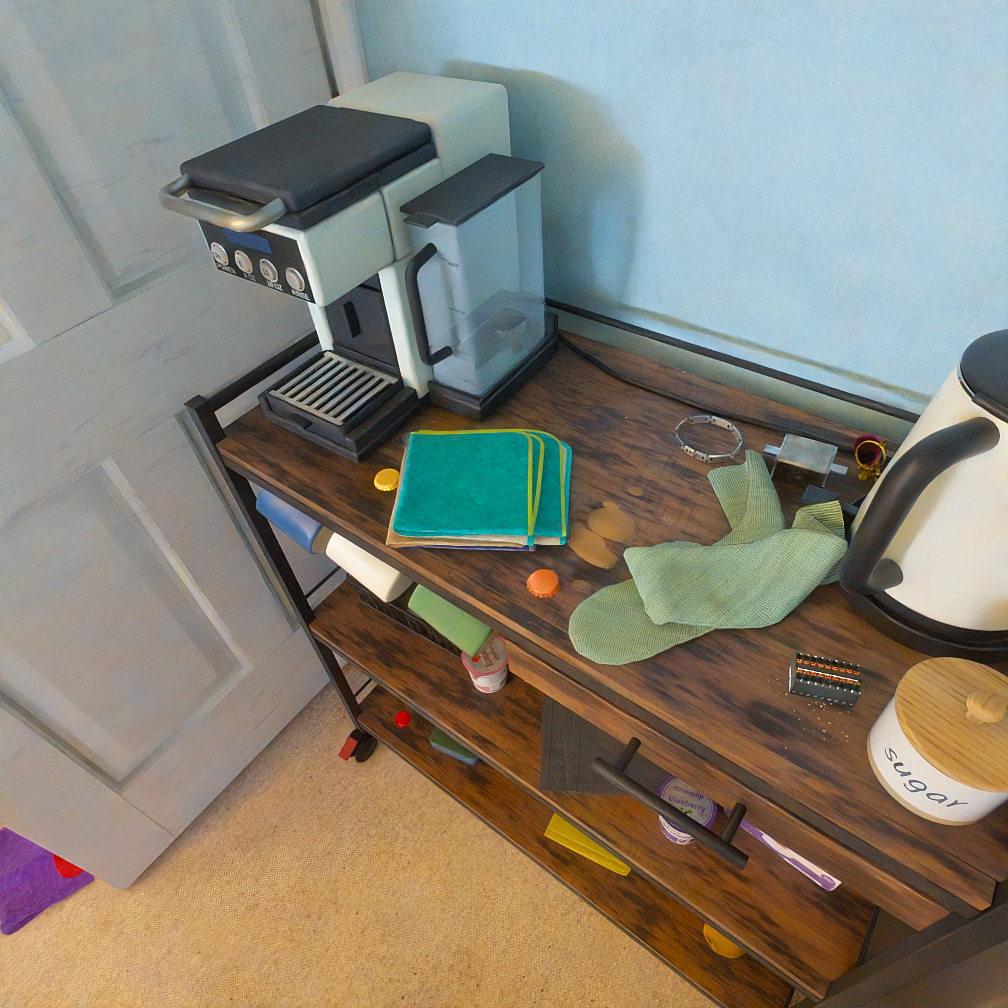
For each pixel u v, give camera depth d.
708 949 1.020
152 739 1.161
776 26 0.589
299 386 0.781
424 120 0.657
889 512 0.449
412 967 1.147
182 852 1.301
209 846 1.306
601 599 0.598
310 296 0.615
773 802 0.514
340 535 0.727
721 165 0.690
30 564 0.864
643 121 0.711
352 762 1.401
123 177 0.772
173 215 0.834
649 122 0.708
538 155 0.813
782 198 0.674
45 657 0.933
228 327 0.954
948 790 0.428
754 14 0.593
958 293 0.632
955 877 0.439
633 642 0.566
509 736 0.930
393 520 0.646
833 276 0.691
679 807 0.786
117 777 1.140
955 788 0.423
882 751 0.470
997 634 0.527
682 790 0.799
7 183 0.685
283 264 0.608
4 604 0.858
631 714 0.570
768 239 0.708
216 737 1.284
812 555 0.561
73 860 1.118
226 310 0.941
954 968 0.578
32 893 1.256
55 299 0.763
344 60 0.883
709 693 0.539
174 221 0.838
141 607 1.030
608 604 0.594
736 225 0.719
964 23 0.515
